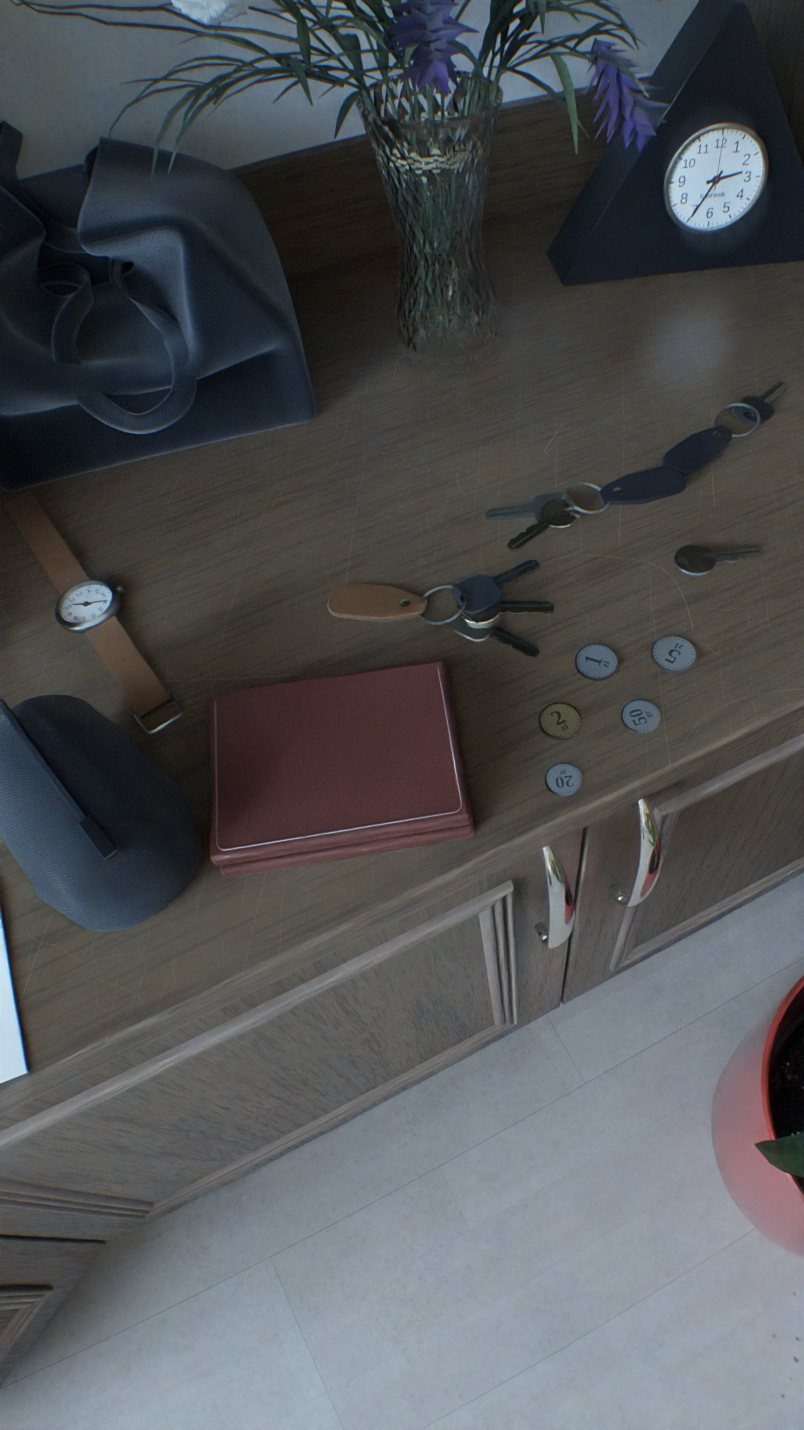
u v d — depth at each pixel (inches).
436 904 16.95
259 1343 28.09
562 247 23.49
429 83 14.45
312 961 14.94
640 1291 29.05
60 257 17.93
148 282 18.50
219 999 14.27
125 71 17.90
